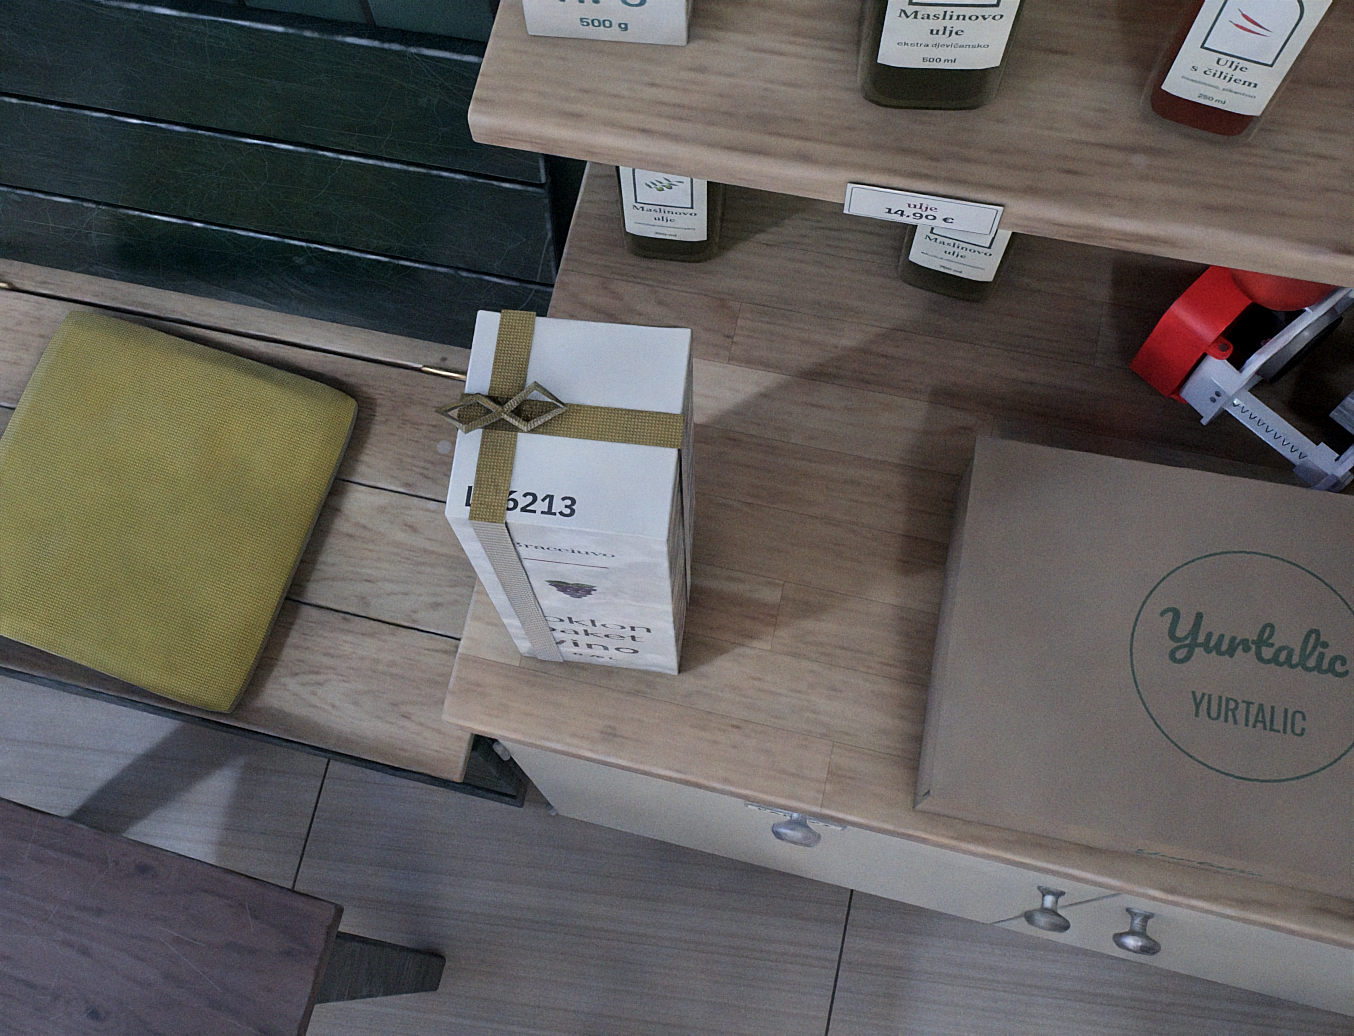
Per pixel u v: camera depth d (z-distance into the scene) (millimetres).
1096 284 1034
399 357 1531
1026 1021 1673
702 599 999
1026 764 843
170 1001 1067
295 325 1557
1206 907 904
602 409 713
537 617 880
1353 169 628
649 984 1735
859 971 1711
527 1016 1741
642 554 719
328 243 1417
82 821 1878
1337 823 813
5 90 1322
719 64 682
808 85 673
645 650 927
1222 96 608
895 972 1706
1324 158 632
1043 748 845
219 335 1565
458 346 1515
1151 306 1024
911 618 978
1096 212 637
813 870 1553
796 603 991
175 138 1317
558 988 1746
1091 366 1016
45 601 1449
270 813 1851
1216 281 916
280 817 1848
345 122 1227
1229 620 854
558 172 1279
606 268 1084
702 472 1027
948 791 844
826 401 1032
